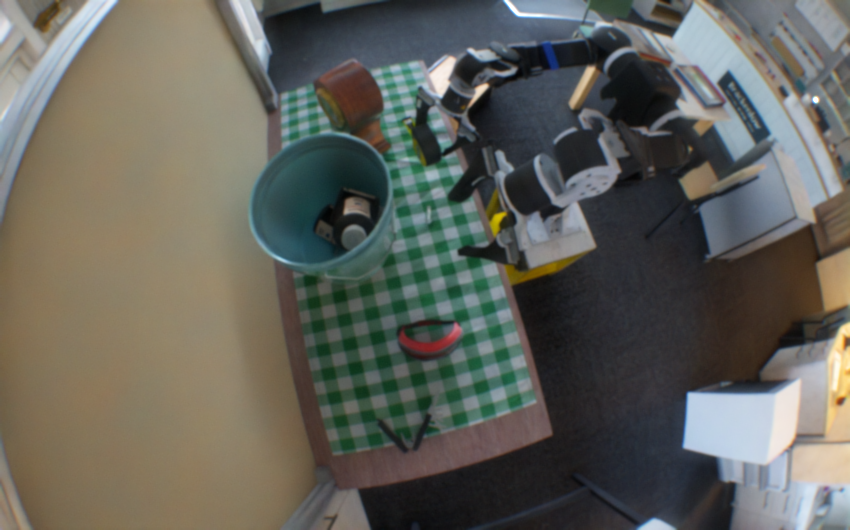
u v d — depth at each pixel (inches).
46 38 9.44
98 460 5.65
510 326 31.39
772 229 38.64
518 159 71.49
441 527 46.84
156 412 10.47
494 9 93.75
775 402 26.20
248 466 16.19
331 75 26.57
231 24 26.33
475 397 29.21
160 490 8.13
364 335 31.12
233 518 11.88
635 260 63.84
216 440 14.29
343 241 23.70
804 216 30.87
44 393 4.38
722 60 60.40
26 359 3.99
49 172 6.20
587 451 51.13
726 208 53.98
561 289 61.93
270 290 30.60
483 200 68.00
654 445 50.12
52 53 4.17
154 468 8.55
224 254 22.60
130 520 5.39
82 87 7.56
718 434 38.82
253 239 29.15
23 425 2.73
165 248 15.01
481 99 71.85
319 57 83.89
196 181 19.80
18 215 4.49
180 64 17.32
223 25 25.18
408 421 28.47
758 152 42.96
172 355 13.35
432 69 71.25
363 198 27.00
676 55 50.09
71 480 3.75
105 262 9.75
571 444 51.87
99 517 3.97
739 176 35.20
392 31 87.69
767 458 22.70
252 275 27.13
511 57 20.29
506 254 13.97
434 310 31.93
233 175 26.77
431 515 47.82
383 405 28.96
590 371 56.52
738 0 64.34
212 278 19.98
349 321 31.54
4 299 3.47
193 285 17.34
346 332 31.19
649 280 62.31
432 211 35.27
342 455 27.25
